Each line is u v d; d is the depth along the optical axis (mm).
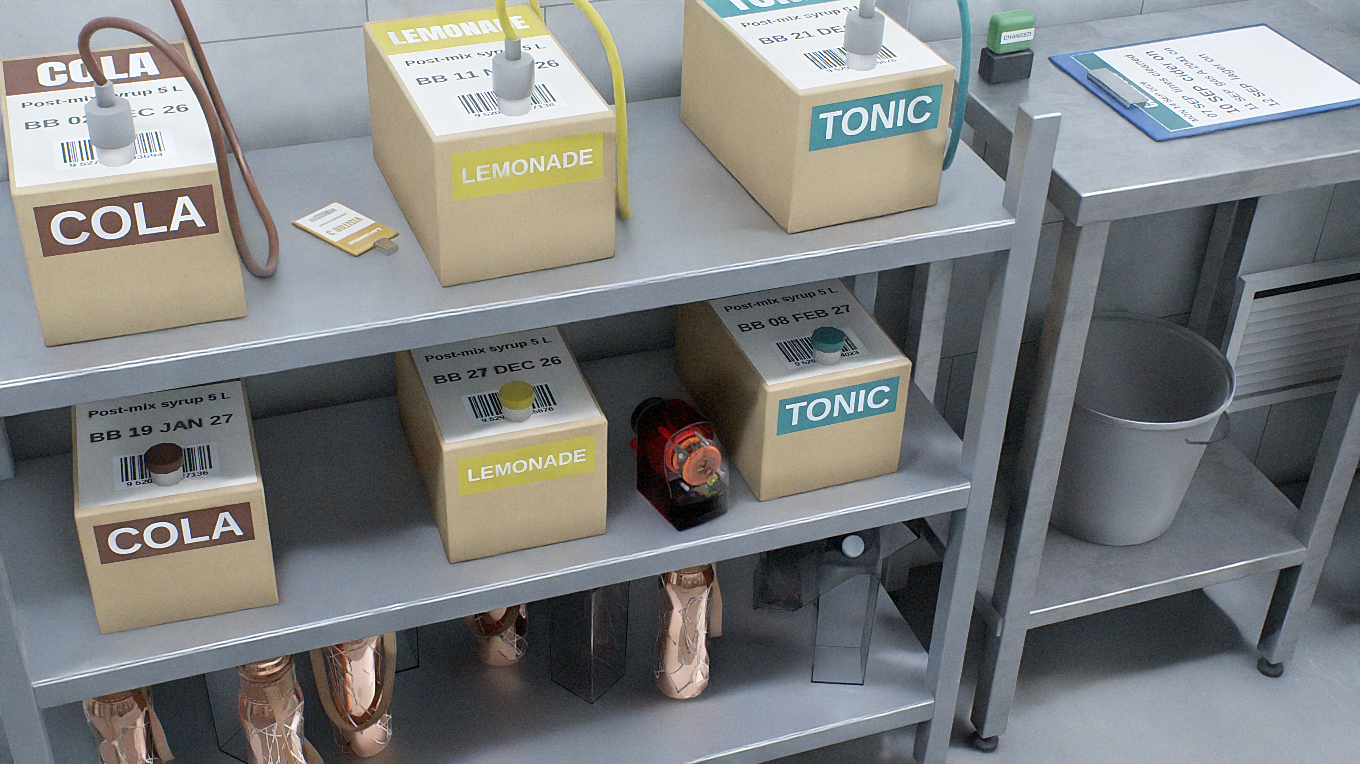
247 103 1882
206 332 1600
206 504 1725
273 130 1911
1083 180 1860
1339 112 2015
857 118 1734
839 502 1998
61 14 1761
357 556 1893
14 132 1565
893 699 2242
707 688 2246
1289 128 1977
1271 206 2517
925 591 2651
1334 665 2553
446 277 1670
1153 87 2043
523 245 1683
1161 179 1867
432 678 2243
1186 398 2408
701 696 2233
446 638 2304
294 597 1836
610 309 1707
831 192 1773
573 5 1951
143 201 1520
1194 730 2436
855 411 1965
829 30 1815
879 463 2028
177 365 1574
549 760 2136
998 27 2009
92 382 1553
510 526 1883
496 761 2132
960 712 2447
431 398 1865
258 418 2117
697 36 1888
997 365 1938
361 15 1871
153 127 1583
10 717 1735
